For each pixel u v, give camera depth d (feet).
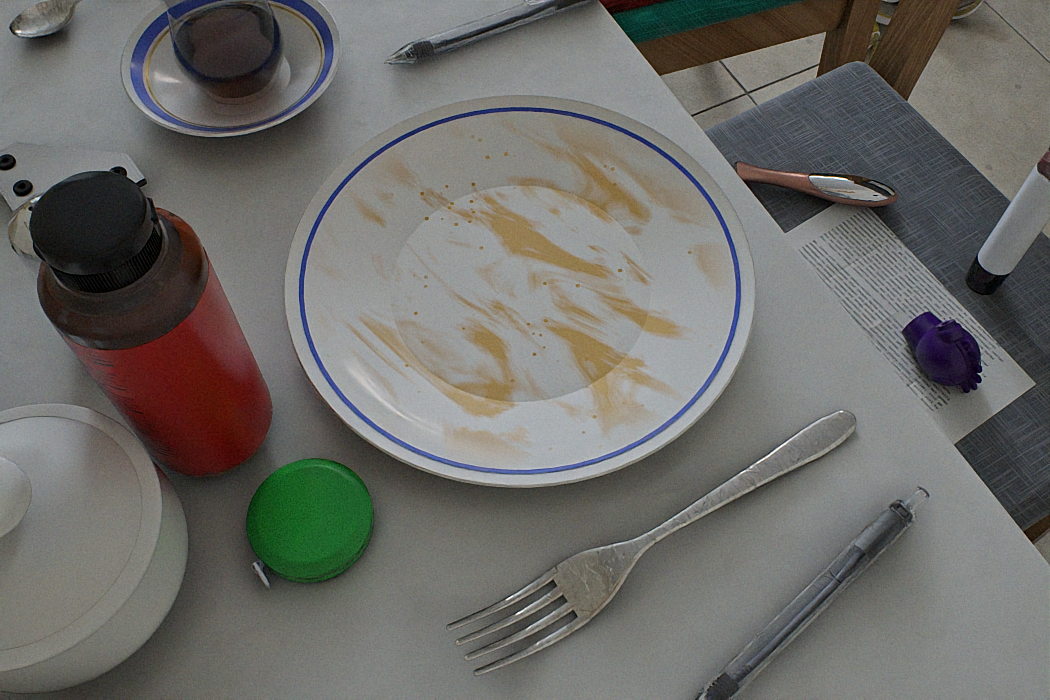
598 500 1.393
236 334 1.235
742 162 2.791
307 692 1.265
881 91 2.990
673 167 1.614
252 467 1.416
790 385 1.482
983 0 5.291
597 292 1.542
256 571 1.316
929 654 1.290
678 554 1.355
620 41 1.831
